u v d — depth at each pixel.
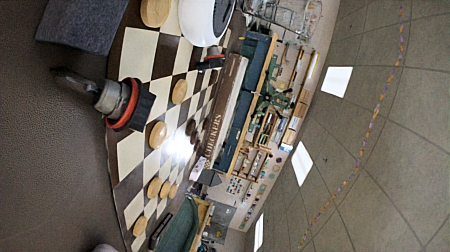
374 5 1.719
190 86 0.255
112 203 0.140
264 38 1.649
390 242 0.836
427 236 0.505
